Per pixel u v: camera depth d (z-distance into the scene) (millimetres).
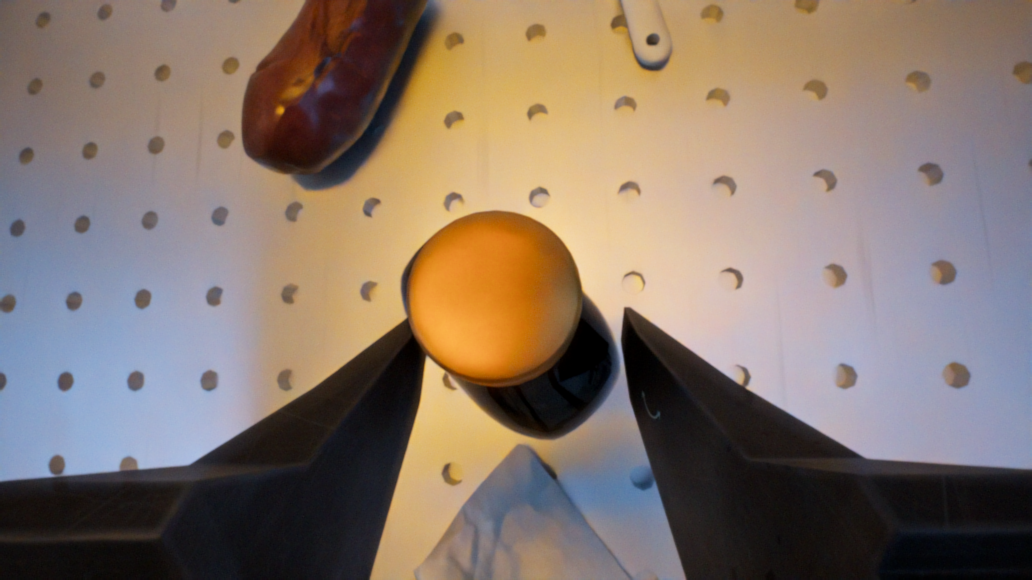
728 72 292
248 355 314
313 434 78
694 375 93
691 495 90
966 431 251
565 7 313
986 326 256
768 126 285
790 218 277
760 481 68
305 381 306
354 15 274
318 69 269
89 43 364
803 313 269
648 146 294
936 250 264
